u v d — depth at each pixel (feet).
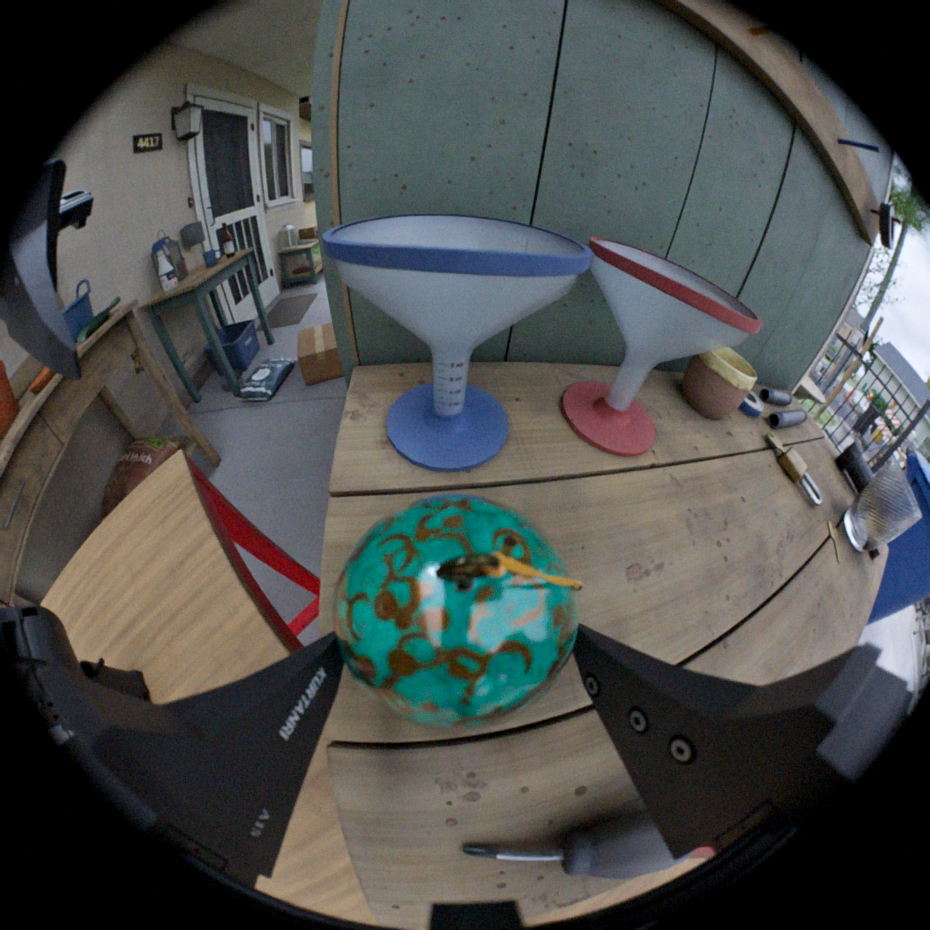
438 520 0.222
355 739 0.236
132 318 1.572
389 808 0.170
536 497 0.518
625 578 0.423
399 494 0.498
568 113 0.322
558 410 0.684
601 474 0.586
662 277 0.304
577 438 0.628
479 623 0.165
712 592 0.398
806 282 0.587
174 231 2.747
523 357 0.821
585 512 0.505
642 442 0.622
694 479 0.581
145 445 2.324
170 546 0.572
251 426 4.112
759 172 0.325
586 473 0.573
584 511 0.506
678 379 0.886
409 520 0.228
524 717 0.280
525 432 0.624
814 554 0.442
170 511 0.644
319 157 0.340
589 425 0.638
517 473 0.550
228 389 4.560
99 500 1.878
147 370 2.017
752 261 0.574
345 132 0.312
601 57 0.195
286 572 1.599
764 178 0.333
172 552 0.563
